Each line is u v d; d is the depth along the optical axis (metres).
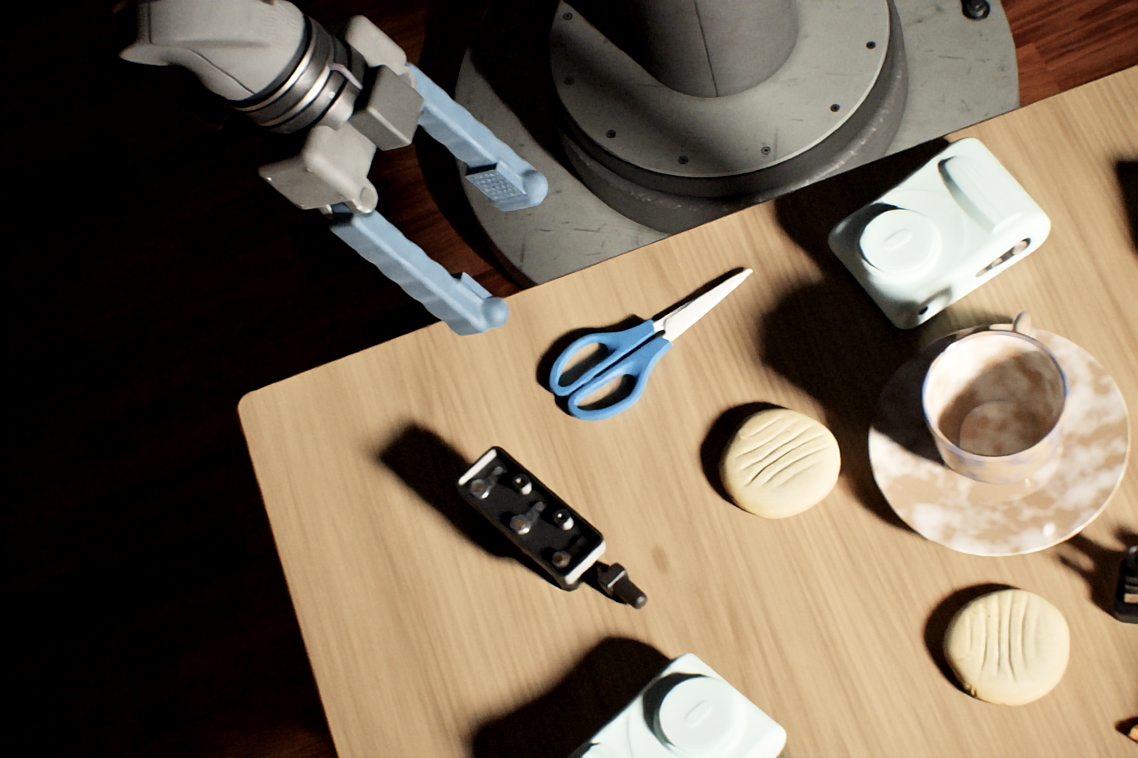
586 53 2.521
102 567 2.512
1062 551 1.540
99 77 2.798
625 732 1.499
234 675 2.432
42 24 2.849
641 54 2.485
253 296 2.628
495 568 1.602
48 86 2.806
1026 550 1.524
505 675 1.567
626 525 1.600
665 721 1.492
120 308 2.651
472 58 2.661
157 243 2.681
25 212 2.731
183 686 2.436
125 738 2.421
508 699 1.559
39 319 2.663
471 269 2.597
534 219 2.555
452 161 2.662
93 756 2.418
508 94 2.631
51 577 2.516
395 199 2.653
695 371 1.642
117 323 2.643
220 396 2.579
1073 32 2.602
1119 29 2.594
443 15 2.753
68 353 2.636
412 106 1.469
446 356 1.680
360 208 1.475
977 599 1.524
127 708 2.435
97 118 2.772
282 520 1.645
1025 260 1.637
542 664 1.566
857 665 1.530
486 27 2.676
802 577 1.563
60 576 2.515
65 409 2.605
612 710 1.544
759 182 2.443
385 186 2.663
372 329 2.584
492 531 1.615
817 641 1.541
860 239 1.624
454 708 1.563
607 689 1.551
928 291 1.604
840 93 2.447
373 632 1.596
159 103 2.766
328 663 1.592
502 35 2.668
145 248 2.680
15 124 2.789
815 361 1.630
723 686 1.496
